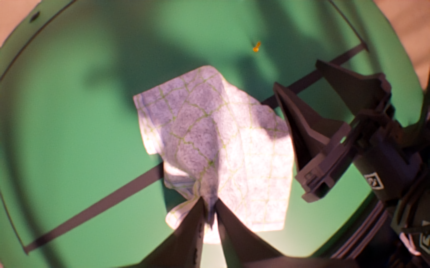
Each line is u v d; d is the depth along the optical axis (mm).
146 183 171
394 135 76
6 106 158
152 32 188
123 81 179
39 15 179
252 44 195
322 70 159
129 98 178
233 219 74
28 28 175
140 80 181
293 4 211
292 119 140
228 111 139
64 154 165
